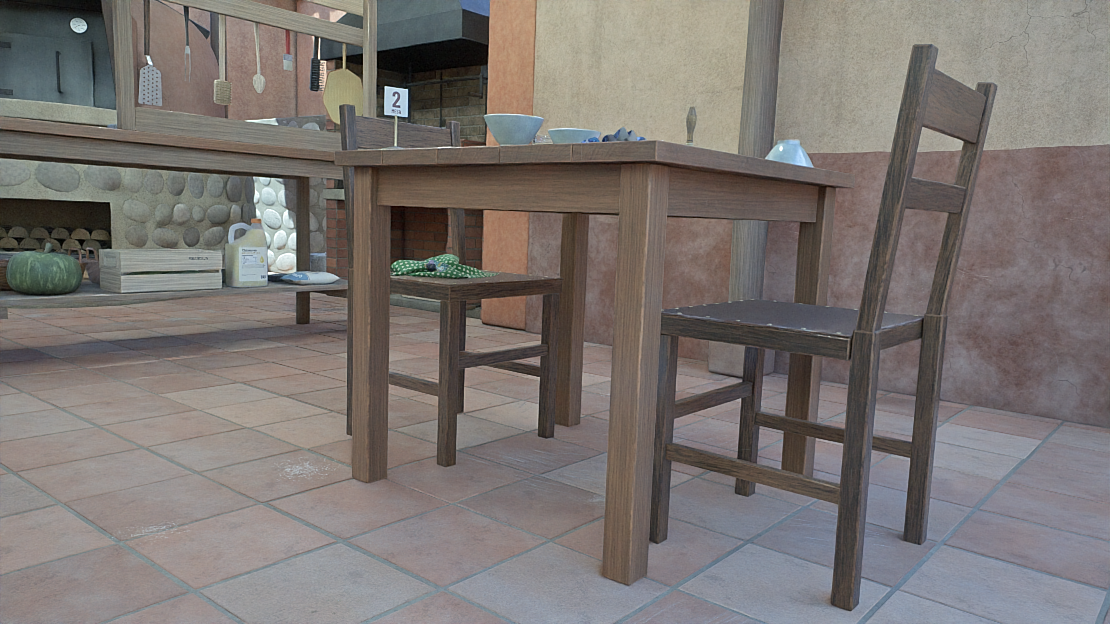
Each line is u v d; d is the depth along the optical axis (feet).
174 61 17.357
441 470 6.433
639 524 4.547
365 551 4.887
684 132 11.904
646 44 12.222
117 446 6.768
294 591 4.338
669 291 12.258
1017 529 5.692
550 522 5.434
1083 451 7.824
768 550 5.124
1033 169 9.100
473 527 5.295
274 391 8.935
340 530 5.170
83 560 4.632
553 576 4.624
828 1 10.427
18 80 15.352
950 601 4.539
